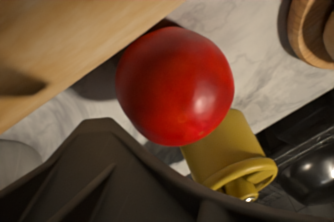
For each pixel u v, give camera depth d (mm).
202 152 327
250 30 269
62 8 153
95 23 155
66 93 255
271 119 388
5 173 254
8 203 120
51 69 166
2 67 164
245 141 326
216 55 222
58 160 143
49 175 138
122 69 223
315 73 347
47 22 155
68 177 135
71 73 171
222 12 246
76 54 163
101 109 281
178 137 223
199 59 213
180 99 210
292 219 80
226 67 226
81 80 250
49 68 165
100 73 251
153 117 215
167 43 215
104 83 260
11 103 174
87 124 160
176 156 380
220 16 248
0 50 162
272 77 327
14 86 168
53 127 278
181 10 232
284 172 1747
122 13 155
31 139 280
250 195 322
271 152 2218
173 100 210
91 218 117
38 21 156
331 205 2019
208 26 251
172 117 213
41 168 136
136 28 163
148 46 217
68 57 163
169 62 211
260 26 269
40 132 277
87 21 155
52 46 159
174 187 108
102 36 160
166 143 232
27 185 128
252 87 328
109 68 250
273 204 2143
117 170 132
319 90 375
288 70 327
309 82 356
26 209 127
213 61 218
